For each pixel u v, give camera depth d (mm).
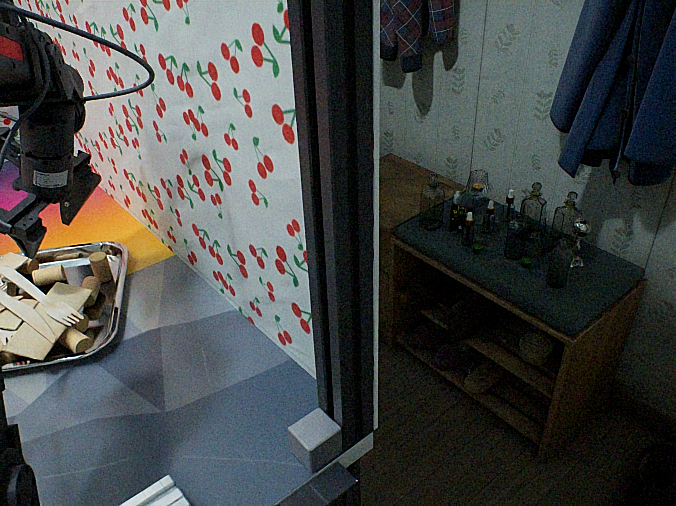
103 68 815
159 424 627
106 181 1029
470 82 1573
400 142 1880
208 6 534
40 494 562
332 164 412
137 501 519
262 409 639
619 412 1577
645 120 1079
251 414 634
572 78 1183
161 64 661
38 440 615
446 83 1638
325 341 534
